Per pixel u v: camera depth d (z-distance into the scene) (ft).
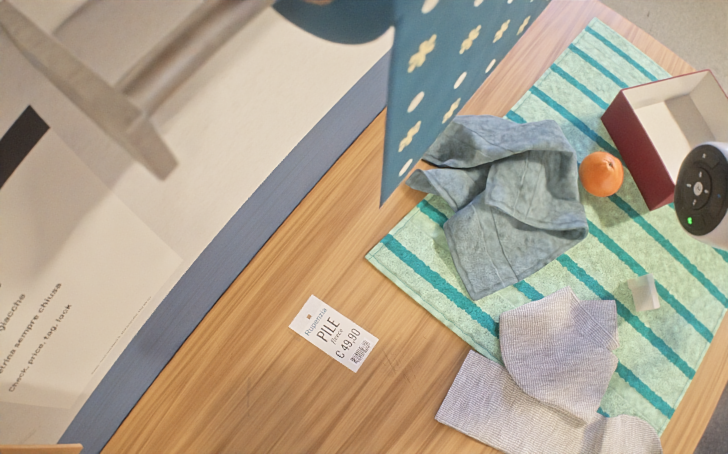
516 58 2.312
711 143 1.039
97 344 1.175
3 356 0.834
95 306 1.079
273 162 1.481
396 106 0.724
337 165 2.104
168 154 0.455
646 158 1.956
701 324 1.891
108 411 1.592
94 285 1.032
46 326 0.935
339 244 1.995
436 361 1.857
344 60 1.446
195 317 1.832
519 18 1.045
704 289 1.943
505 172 1.960
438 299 1.920
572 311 1.889
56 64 0.411
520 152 1.937
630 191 2.084
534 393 1.774
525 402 1.789
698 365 1.832
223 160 1.231
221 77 1.010
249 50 1.031
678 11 6.441
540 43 2.352
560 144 1.897
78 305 1.012
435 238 1.997
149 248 1.162
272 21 1.029
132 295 1.210
